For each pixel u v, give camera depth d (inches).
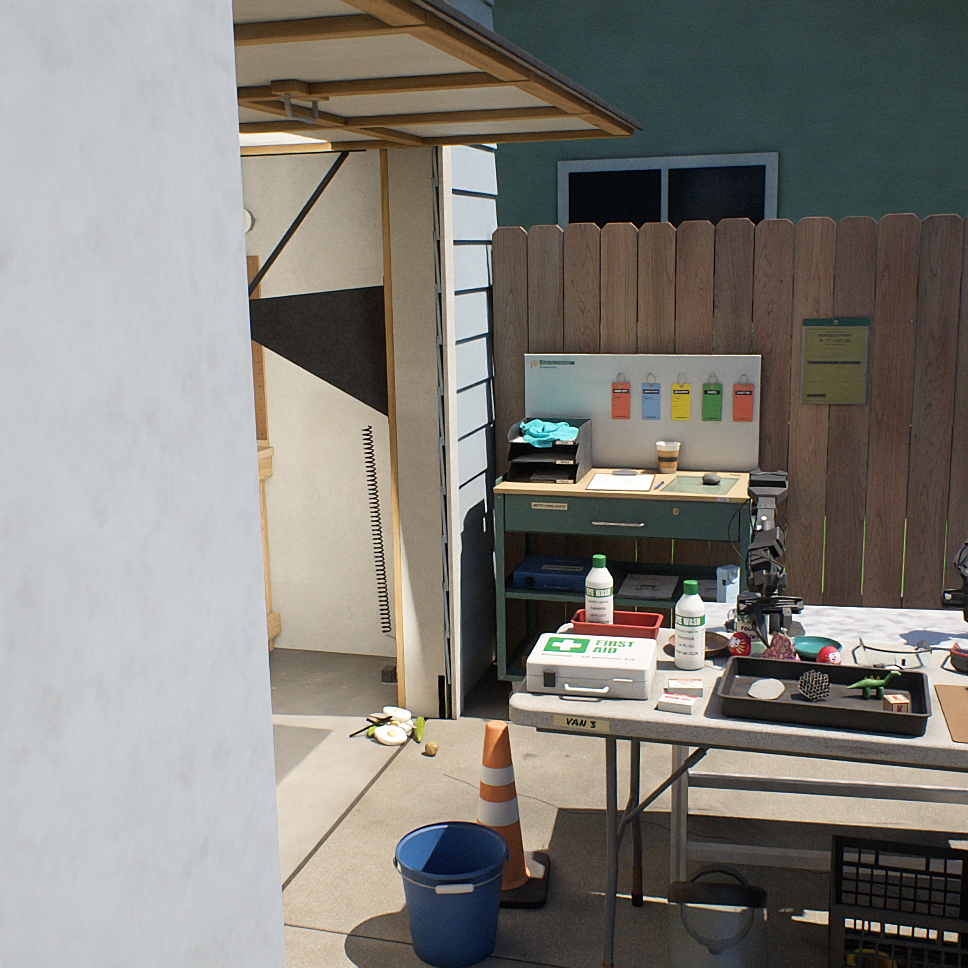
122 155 5.45
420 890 111.30
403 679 173.85
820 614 132.14
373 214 186.18
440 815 143.59
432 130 145.37
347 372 167.54
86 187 5.19
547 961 113.76
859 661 109.40
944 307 166.16
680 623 107.43
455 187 165.54
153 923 5.94
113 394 5.44
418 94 111.58
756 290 172.81
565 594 172.27
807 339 171.74
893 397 170.34
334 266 189.66
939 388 168.37
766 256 171.52
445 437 164.76
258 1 69.00
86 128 5.18
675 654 108.70
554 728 99.90
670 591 171.15
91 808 5.39
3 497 4.74
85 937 5.38
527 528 168.61
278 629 203.05
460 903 110.73
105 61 5.29
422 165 158.33
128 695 5.65
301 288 191.97
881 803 144.31
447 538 167.77
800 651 109.44
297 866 132.54
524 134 150.43
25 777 4.93
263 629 7.00
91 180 5.22
